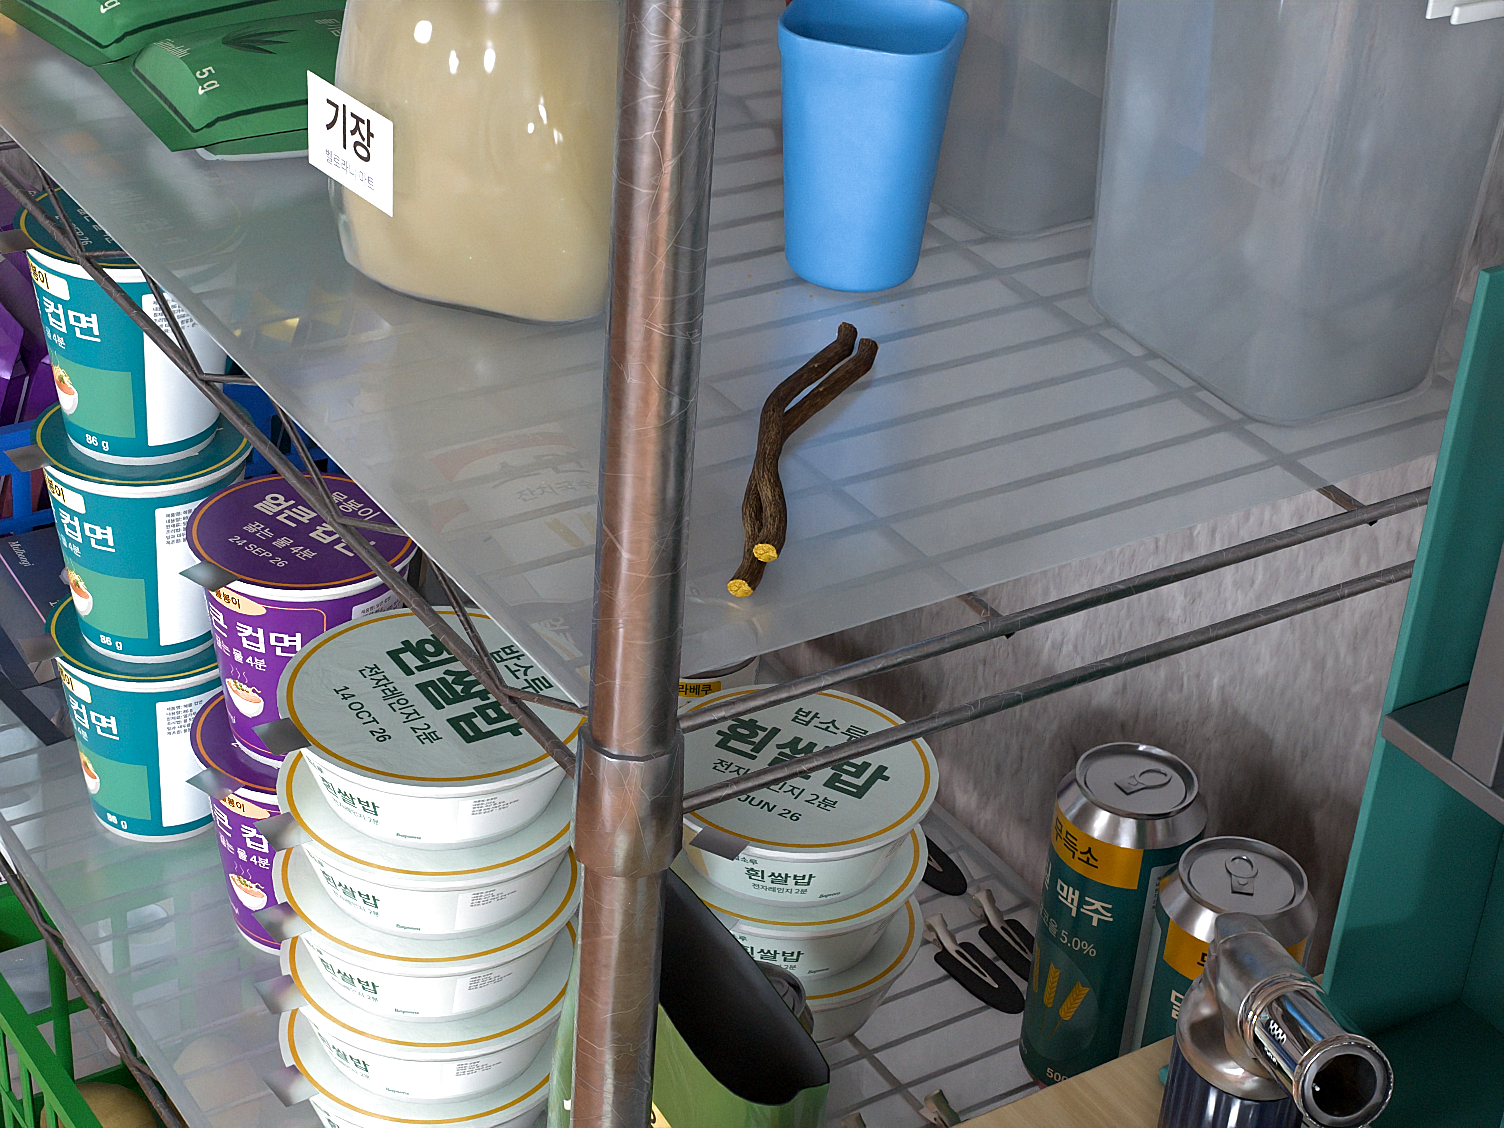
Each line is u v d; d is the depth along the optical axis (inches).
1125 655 35.30
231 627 48.71
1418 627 32.15
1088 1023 49.01
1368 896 34.30
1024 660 56.04
